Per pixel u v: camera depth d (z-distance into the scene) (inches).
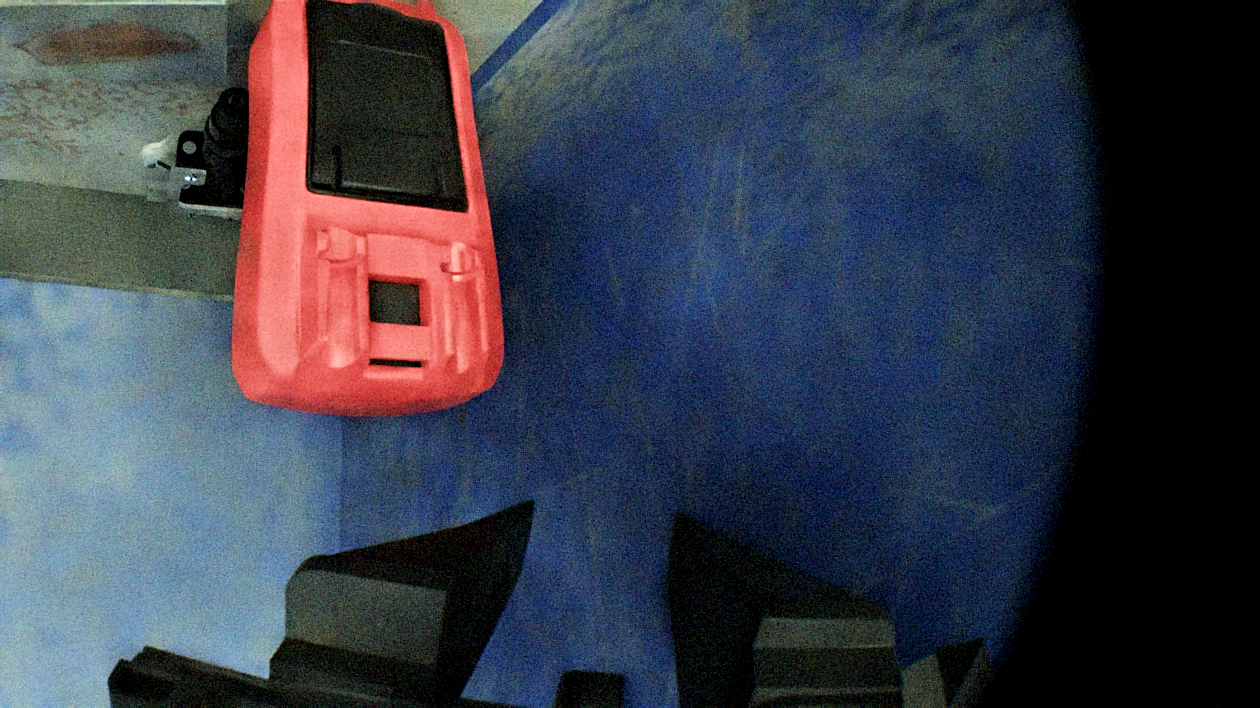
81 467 16.12
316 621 5.35
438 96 9.89
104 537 15.73
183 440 16.72
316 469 17.06
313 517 16.69
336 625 5.28
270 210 9.09
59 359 16.77
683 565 5.92
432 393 8.89
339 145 9.38
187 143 13.95
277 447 17.06
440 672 5.19
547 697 8.65
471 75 13.24
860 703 3.03
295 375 8.60
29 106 13.96
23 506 15.62
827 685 3.25
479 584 5.67
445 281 8.69
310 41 9.80
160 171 16.21
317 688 5.10
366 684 4.92
